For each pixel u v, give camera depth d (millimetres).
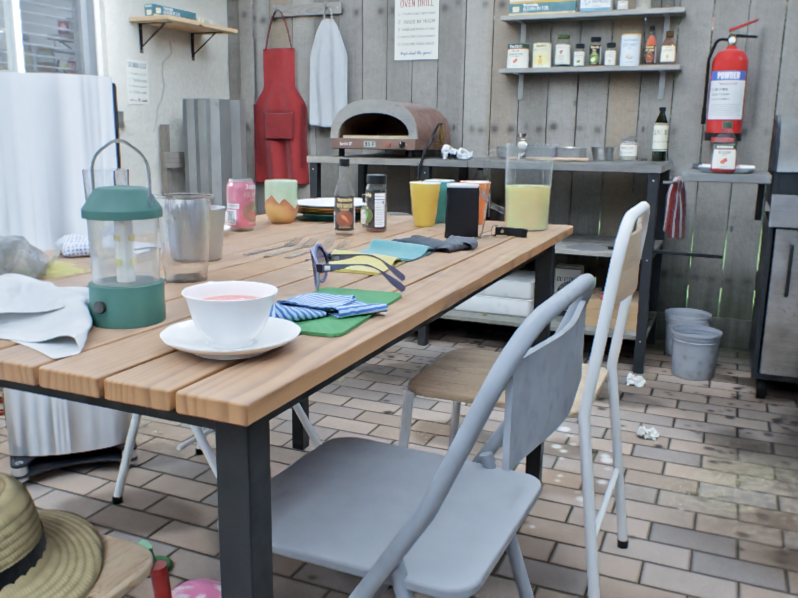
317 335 894
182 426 2569
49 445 2144
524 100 3782
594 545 1468
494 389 792
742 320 3548
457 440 821
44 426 2130
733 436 2543
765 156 3402
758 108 3379
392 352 3464
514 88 3792
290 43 4184
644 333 3156
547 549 1836
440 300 1107
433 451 2393
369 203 1814
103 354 812
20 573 849
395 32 3979
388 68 4037
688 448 2441
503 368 790
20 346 837
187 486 2138
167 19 3603
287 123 4270
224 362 789
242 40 4312
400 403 2814
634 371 3201
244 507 755
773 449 2441
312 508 1077
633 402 2855
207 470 2240
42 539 901
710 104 3327
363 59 4084
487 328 3912
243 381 730
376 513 1065
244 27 4292
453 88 3916
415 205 1941
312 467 1209
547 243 1737
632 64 3454
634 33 3525
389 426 2592
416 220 1952
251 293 867
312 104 4198
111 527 1912
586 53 3626
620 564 1776
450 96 3930
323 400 2835
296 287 1172
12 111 1952
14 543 846
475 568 934
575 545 1856
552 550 1832
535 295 1996
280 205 1947
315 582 1690
